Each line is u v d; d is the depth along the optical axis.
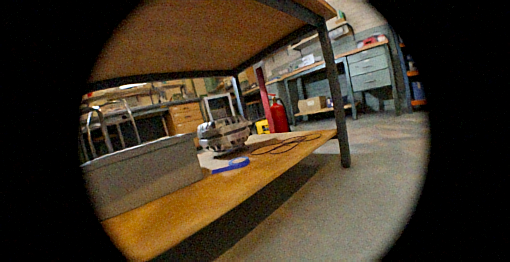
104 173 0.370
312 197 0.624
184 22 0.498
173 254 0.470
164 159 0.471
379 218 0.414
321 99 2.374
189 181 0.519
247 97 3.767
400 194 0.472
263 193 0.752
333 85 0.718
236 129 0.776
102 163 0.359
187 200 0.409
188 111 2.400
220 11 0.493
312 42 2.434
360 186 0.600
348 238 0.388
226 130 0.744
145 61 0.685
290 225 0.503
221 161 0.724
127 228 0.315
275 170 0.471
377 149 0.891
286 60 3.002
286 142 0.766
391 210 0.423
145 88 2.443
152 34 0.503
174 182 0.489
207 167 0.681
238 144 0.808
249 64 1.085
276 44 0.881
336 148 1.104
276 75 3.284
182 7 0.419
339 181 0.683
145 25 0.439
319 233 0.437
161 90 2.196
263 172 0.478
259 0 0.421
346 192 0.591
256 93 3.696
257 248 0.440
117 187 0.390
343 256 0.340
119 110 1.803
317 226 0.466
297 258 0.375
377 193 0.525
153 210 0.387
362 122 1.681
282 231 0.485
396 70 1.791
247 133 0.846
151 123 2.619
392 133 1.079
